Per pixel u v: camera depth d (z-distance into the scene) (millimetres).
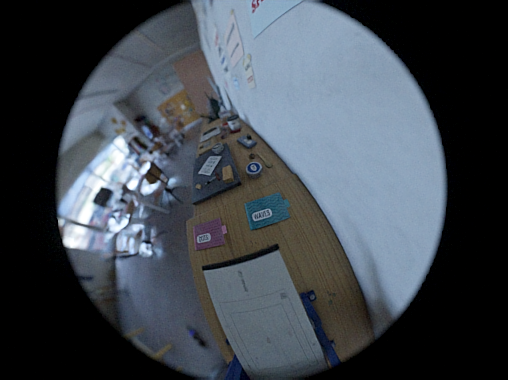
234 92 610
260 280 128
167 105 2929
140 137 2706
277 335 56
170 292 659
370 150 79
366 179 102
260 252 157
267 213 318
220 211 365
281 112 266
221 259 268
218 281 136
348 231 170
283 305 92
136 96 1641
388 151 50
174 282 751
